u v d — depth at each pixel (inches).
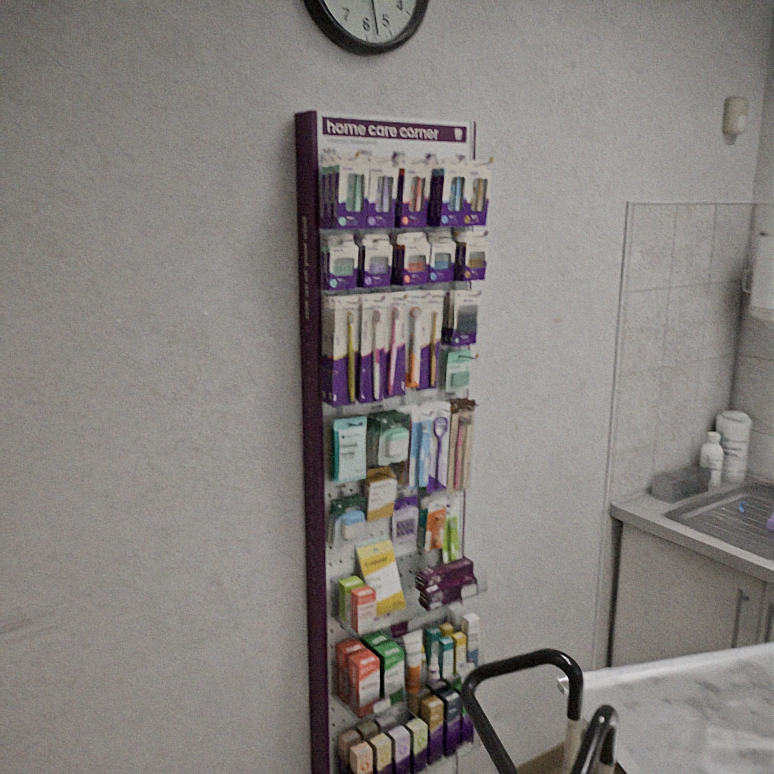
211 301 58.91
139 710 62.47
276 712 70.49
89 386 54.98
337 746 71.94
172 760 65.21
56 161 50.81
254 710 69.03
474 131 66.35
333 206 57.16
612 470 91.51
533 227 76.54
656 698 57.08
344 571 68.18
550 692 93.84
